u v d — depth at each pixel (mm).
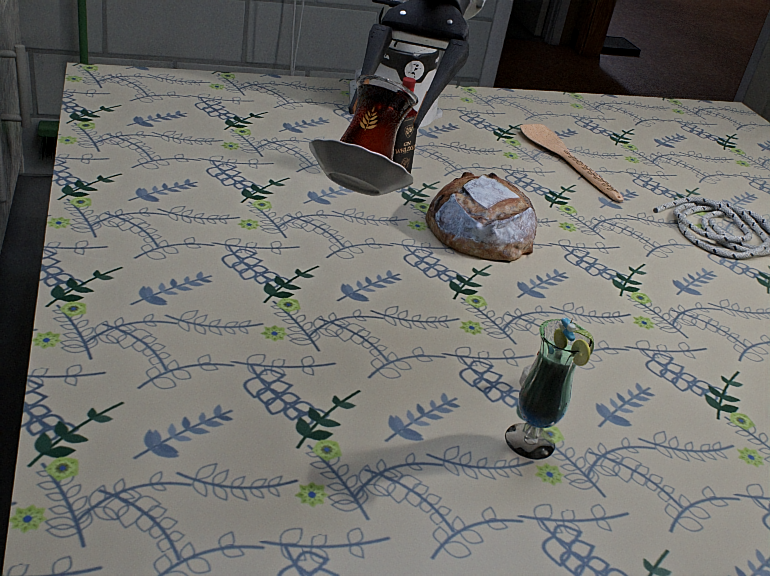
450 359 1060
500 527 848
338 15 2599
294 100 1660
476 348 1087
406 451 915
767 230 1502
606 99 1950
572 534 856
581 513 881
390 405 972
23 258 2295
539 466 928
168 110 1531
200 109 1556
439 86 828
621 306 1225
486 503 872
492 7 2700
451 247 1283
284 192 1348
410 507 851
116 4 2431
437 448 927
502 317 1155
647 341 1162
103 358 962
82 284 1068
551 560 824
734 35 5500
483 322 1138
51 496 794
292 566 772
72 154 1341
